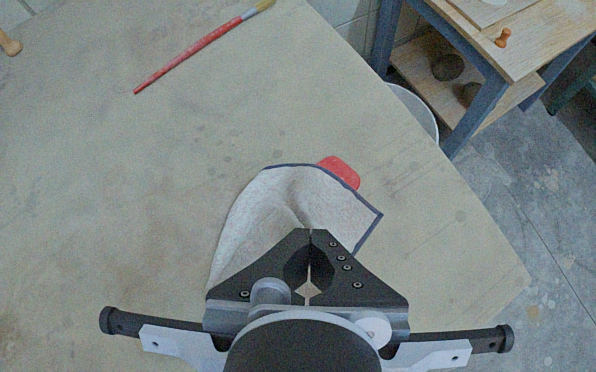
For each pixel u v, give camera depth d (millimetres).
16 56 402
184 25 385
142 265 290
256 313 116
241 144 324
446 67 1016
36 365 259
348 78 344
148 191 314
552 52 630
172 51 371
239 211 291
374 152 315
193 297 279
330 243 191
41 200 318
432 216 292
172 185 314
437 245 283
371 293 145
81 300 280
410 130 321
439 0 685
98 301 280
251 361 91
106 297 281
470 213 291
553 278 1043
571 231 1094
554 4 685
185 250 293
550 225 1109
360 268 165
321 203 294
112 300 280
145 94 352
